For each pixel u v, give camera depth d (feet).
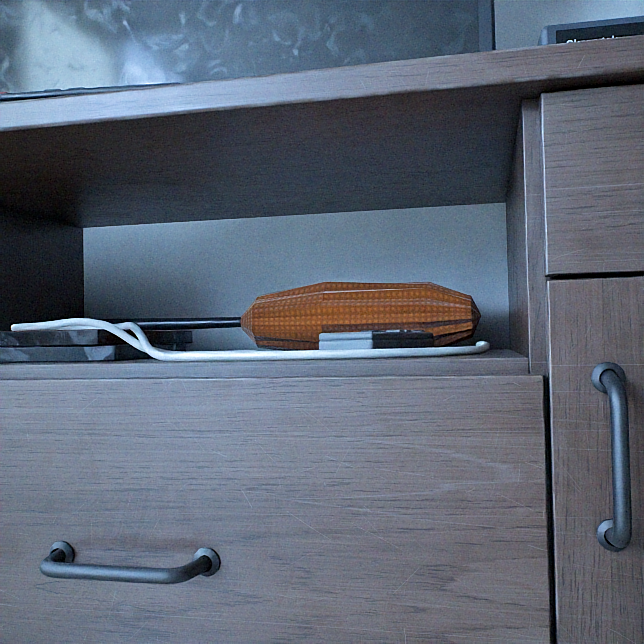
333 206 2.791
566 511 1.472
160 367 1.744
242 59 2.382
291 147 1.930
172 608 1.656
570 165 1.486
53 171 2.142
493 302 2.961
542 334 1.550
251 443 1.624
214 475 1.641
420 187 2.473
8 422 1.762
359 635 1.559
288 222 3.163
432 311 2.431
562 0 2.929
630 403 1.450
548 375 1.504
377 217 3.076
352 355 1.743
